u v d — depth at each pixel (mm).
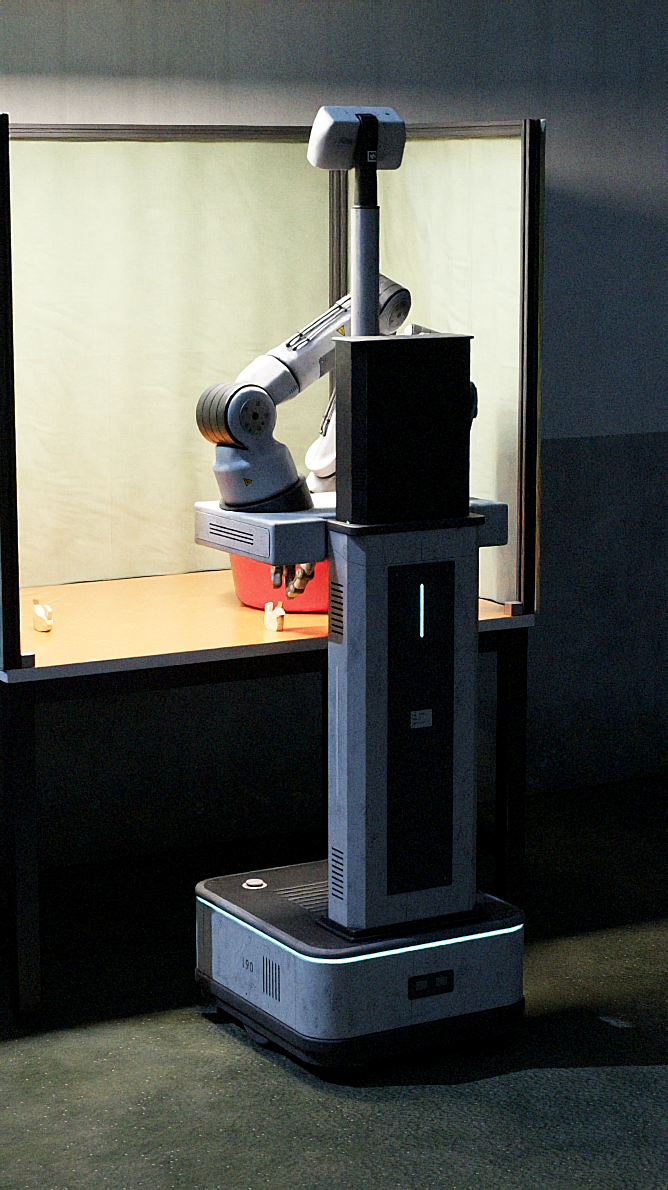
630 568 6543
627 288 6399
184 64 5658
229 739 5993
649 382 6482
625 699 6602
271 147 5641
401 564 4347
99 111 5568
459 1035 4530
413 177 5461
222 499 4534
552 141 6210
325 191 5732
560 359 6324
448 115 6041
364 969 4389
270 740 6053
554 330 6301
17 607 4566
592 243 6320
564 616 6455
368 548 4307
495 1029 4571
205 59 5683
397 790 4414
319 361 4506
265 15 5744
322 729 5917
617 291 6384
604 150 6296
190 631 4962
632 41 6289
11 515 4537
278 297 5713
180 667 4768
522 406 5086
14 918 4683
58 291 5429
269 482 4434
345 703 4368
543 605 6415
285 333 5739
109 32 5551
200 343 5636
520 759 5211
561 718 6501
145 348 5561
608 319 6383
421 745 4426
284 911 4597
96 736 5806
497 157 5150
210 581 5575
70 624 5040
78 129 5358
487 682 6361
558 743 6509
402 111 5973
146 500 5621
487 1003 4542
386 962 4411
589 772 6577
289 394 4467
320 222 5739
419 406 4335
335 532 4345
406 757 4413
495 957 4535
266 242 5673
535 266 5027
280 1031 4479
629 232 6375
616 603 6537
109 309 5498
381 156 4436
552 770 6512
